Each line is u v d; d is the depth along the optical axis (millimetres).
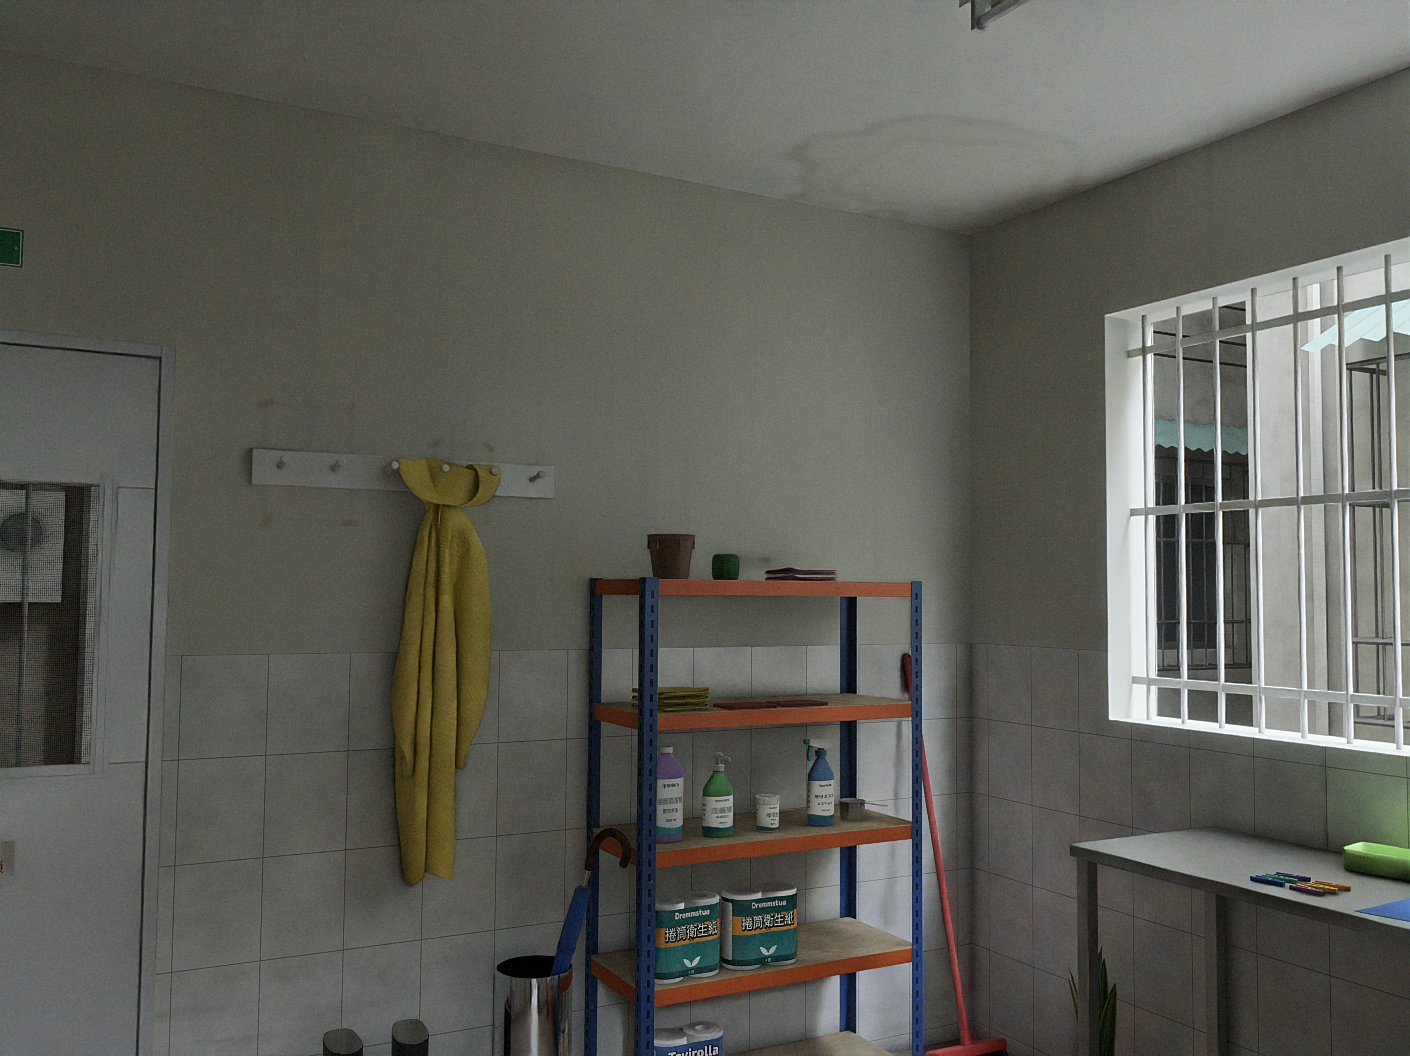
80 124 2854
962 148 3353
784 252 3791
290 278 3068
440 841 3047
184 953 2881
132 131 2907
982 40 2699
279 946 2984
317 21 2635
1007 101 3031
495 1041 3112
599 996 3382
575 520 3412
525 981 3060
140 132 2916
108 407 2859
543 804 3329
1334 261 3012
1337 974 2898
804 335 3813
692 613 3577
